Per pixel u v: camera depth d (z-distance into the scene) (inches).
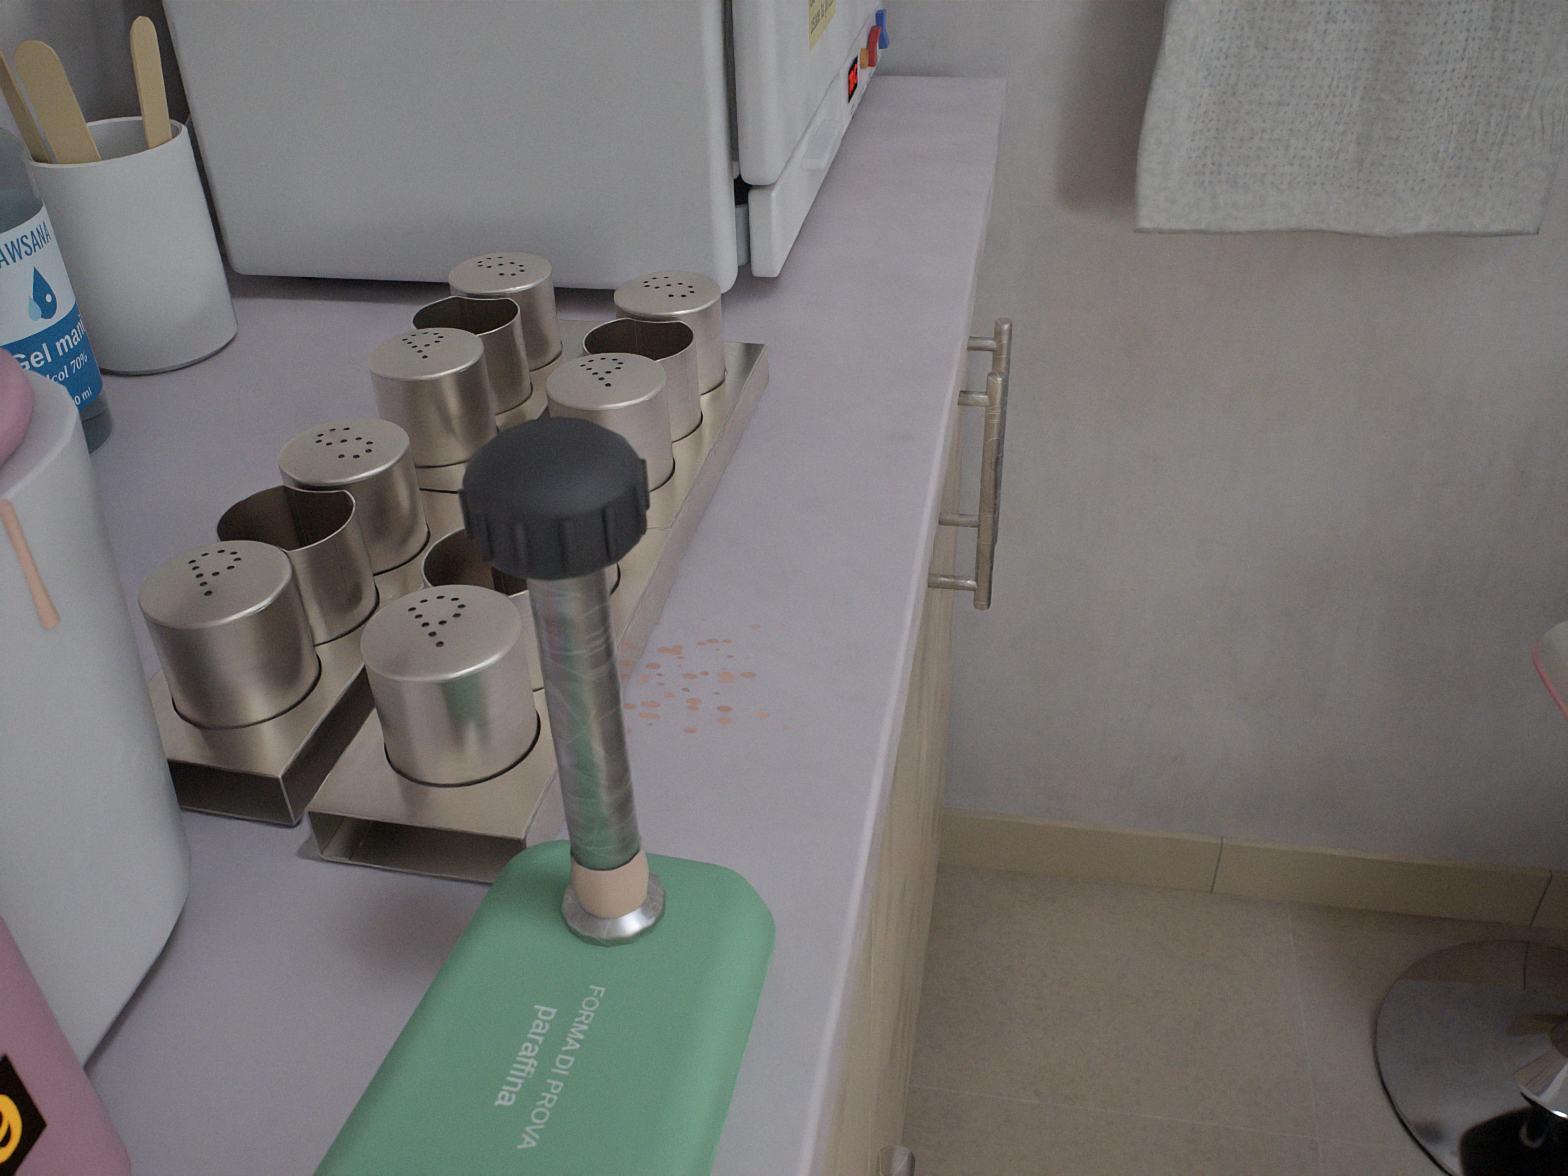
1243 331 44.68
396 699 14.25
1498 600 48.55
